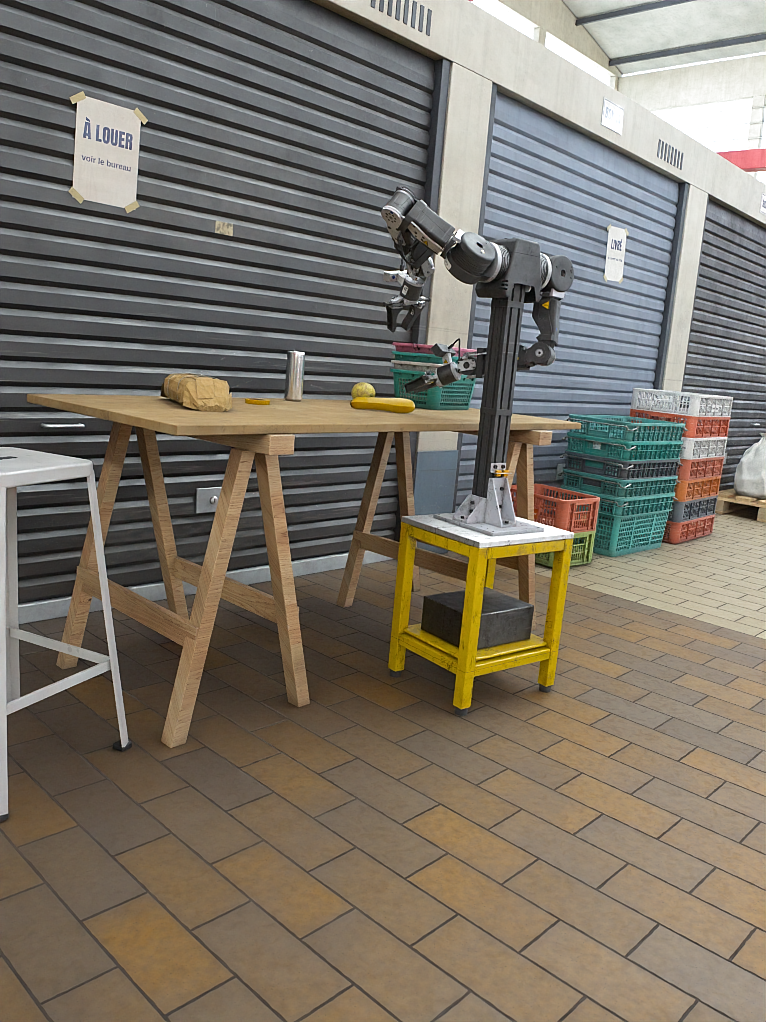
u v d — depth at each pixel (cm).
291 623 203.0
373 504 296.9
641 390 463.2
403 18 309.7
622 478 405.1
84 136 236.6
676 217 507.9
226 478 184.3
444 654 219.3
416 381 238.4
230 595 221.4
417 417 235.6
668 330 521.3
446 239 201.5
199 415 185.2
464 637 210.3
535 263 212.8
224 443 189.1
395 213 199.5
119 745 179.6
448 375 235.7
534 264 212.6
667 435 424.9
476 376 233.6
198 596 184.7
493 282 210.9
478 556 204.9
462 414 266.3
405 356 277.5
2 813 149.2
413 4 311.6
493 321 218.3
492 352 218.4
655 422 448.5
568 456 425.9
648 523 431.3
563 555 225.3
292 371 256.9
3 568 146.5
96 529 167.7
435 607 227.9
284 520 194.8
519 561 279.8
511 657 221.2
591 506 385.7
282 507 193.6
